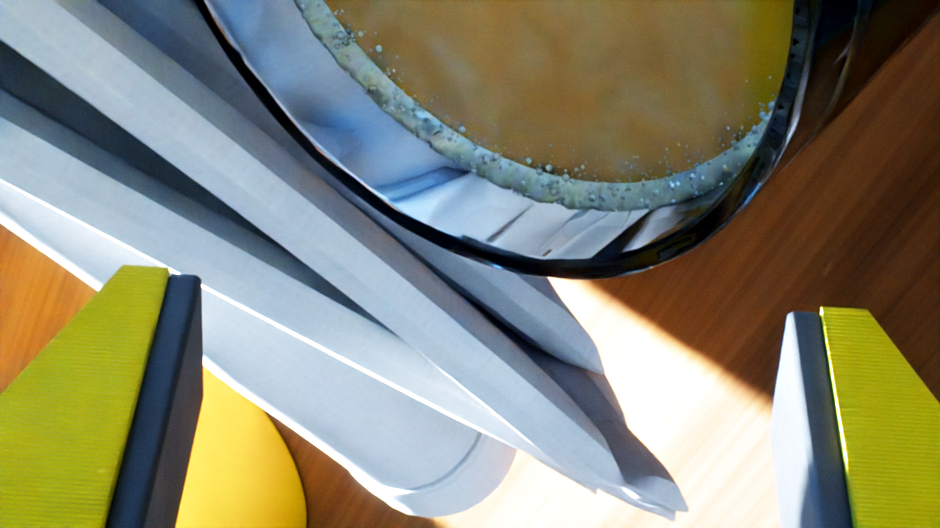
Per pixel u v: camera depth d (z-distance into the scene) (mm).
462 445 344
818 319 139
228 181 223
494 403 269
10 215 265
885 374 134
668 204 211
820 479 126
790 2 192
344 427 325
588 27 209
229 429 462
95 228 232
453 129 227
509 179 224
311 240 234
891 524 122
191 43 238
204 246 243
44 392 129
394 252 246
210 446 458
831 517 124
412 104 229
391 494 349
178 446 134
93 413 127
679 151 209
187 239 241
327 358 312
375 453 334
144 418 128
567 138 217
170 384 131
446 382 287
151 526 124
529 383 270
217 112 219
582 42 210
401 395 328
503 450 352
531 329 300
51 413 127
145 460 125
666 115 208
